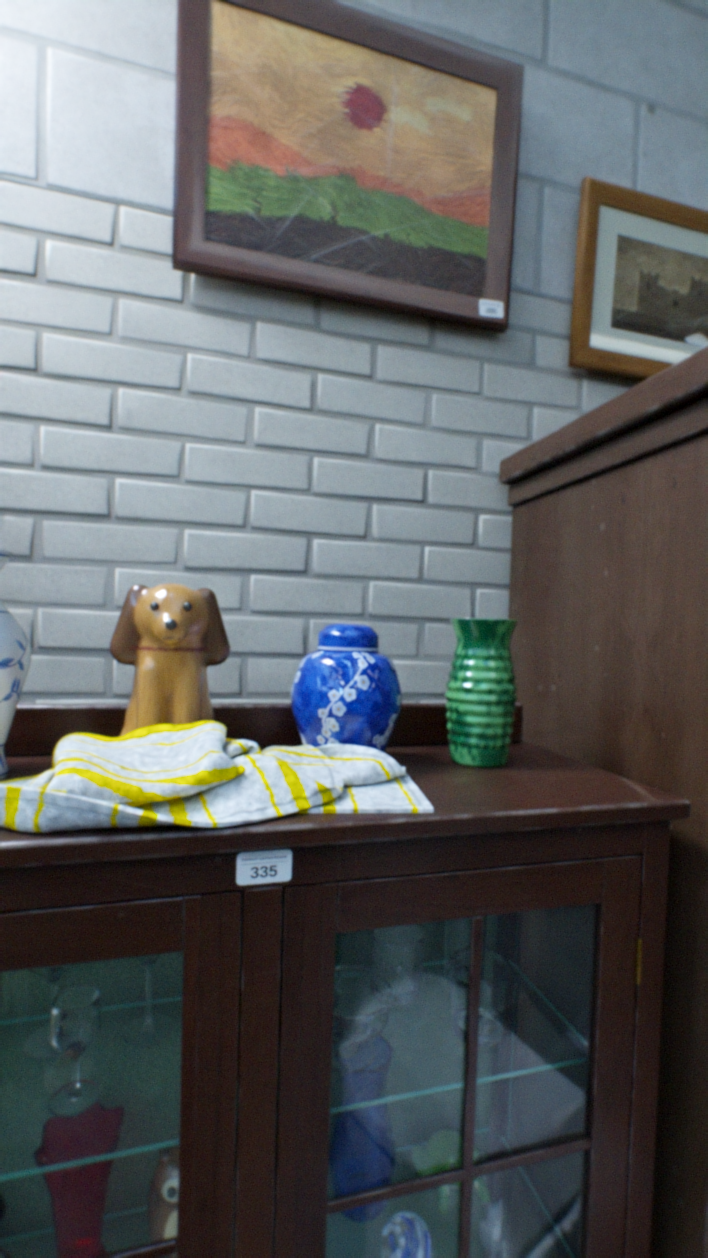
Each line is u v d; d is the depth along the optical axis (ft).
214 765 1.803
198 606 2.232
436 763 2.642
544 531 3.454
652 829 2.172
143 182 3.198
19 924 1.593
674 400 2.386
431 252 3.575
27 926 1.599
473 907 1.977
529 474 3.522
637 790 2.279
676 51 4.126
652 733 2.599
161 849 1.642
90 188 3.127
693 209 4.019
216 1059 1.755
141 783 1.758
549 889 2.057
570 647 3.187
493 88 3.589
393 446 3.650
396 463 3.671
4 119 3.009
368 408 3.600
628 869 2.148
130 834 1.631
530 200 3.854
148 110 3.193
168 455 3.290
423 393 3.699
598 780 2.420
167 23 3.206
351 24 3.302
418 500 3.712
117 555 3.239
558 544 3.316
